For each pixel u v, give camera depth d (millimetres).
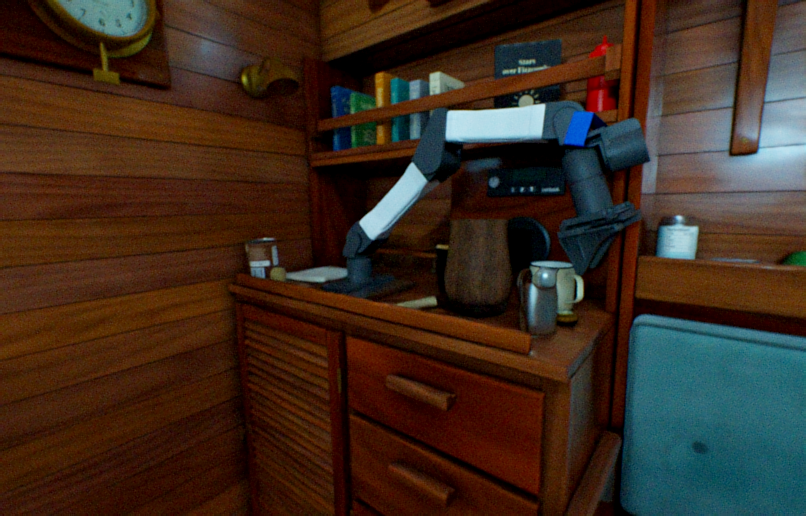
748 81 703
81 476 824
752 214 747
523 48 843
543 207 868
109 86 806
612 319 697
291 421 935
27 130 716
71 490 812
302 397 877
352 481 797
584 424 584
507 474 556
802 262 620
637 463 713
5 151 696
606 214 581
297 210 1198
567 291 709
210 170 982
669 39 794
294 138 1168
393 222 841
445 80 998
